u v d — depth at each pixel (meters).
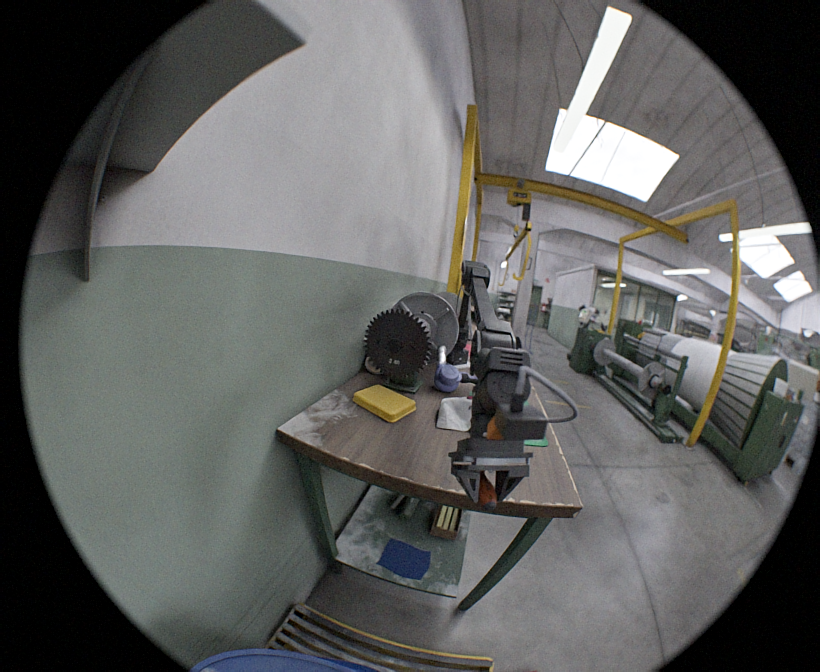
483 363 0.305
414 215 1.150
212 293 0.281
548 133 2.858
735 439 0.900
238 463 0.355
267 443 0.444
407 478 0.408
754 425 0.651
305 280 0.510
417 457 0.473
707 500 0.723
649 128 1.623
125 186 0.084
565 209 4.366
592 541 0.853
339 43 0.254
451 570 0.672
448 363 1.098
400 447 0.500
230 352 0.337
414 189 1.064
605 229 4.185
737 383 1.038
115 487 0.090
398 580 0.611
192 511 0.221
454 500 0.385
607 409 2.648
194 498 0.233
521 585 0.681
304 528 0.580
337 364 0.723
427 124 0.996
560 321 7.745
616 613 0.348
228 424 0.337
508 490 0.263
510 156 3.698
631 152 2.349
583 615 0.419
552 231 4.746
